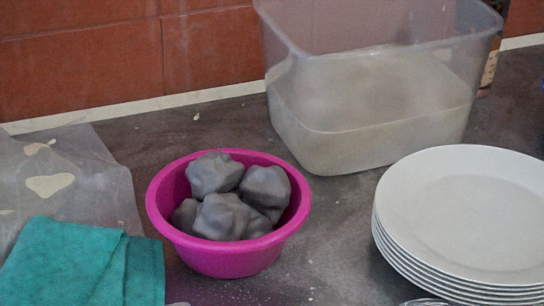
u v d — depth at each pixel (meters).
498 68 1.232
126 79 1.095
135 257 0.863
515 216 0.897
